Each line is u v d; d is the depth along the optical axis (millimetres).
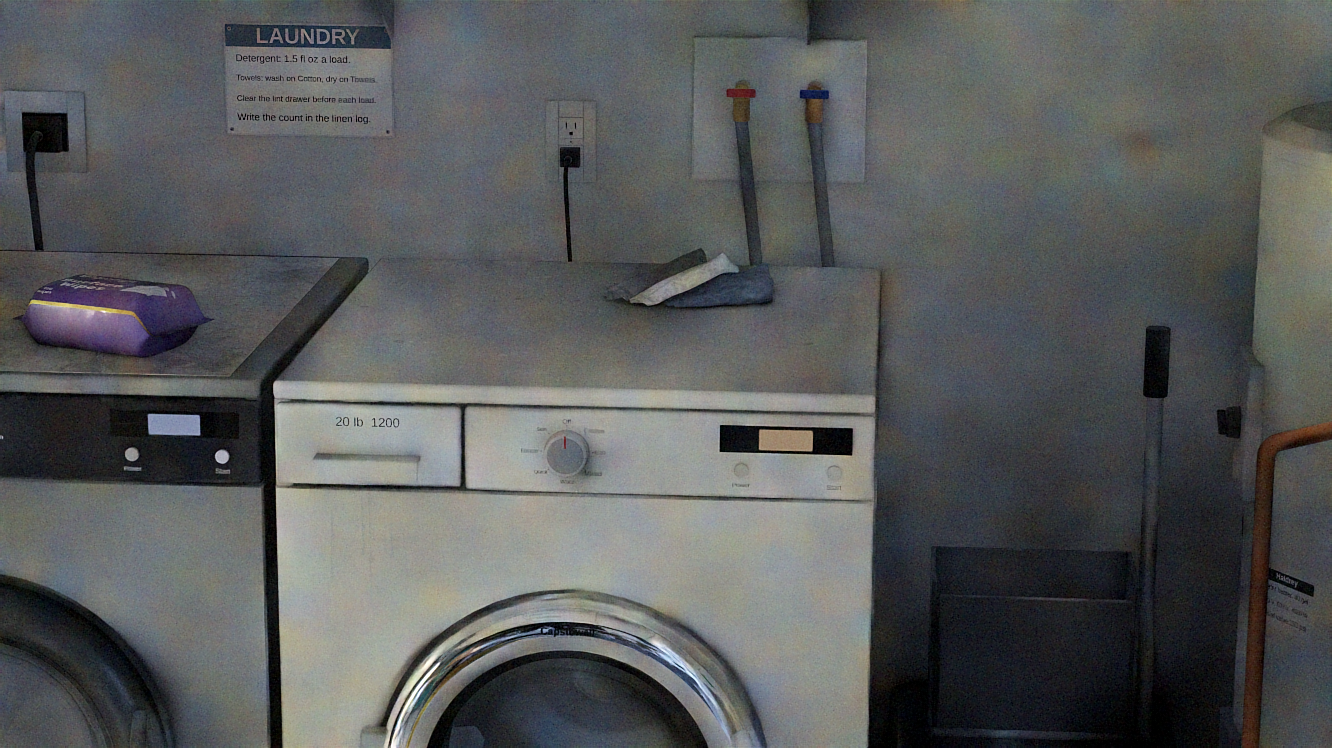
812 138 4097
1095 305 4172
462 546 3427
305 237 4243
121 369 3442
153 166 4237
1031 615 3910
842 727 3440
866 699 3430
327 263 4033
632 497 3397
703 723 3406
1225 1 4059
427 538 3428
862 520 3380
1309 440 3588
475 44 4158
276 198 4233
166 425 3417
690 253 3822
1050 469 4233
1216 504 4225
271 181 4228
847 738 3443
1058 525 4251
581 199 4197
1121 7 4072
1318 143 3648
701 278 3792
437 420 3389
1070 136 4119
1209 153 4109
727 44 4117
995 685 3952
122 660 3468
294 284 3901
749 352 3544
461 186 4207
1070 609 3902
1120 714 3953
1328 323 3659
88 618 3494
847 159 4140
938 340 4202
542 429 3381
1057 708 3957
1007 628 3920
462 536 3424
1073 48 4091
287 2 4166
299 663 3477
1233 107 4091
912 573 4286
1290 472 3746
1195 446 4208
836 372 3449
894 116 4133
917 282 4185
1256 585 3639
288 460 3415
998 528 4260
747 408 3359
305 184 4225
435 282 3923
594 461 3385
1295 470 3737
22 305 3770
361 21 4164
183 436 3418
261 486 3431
